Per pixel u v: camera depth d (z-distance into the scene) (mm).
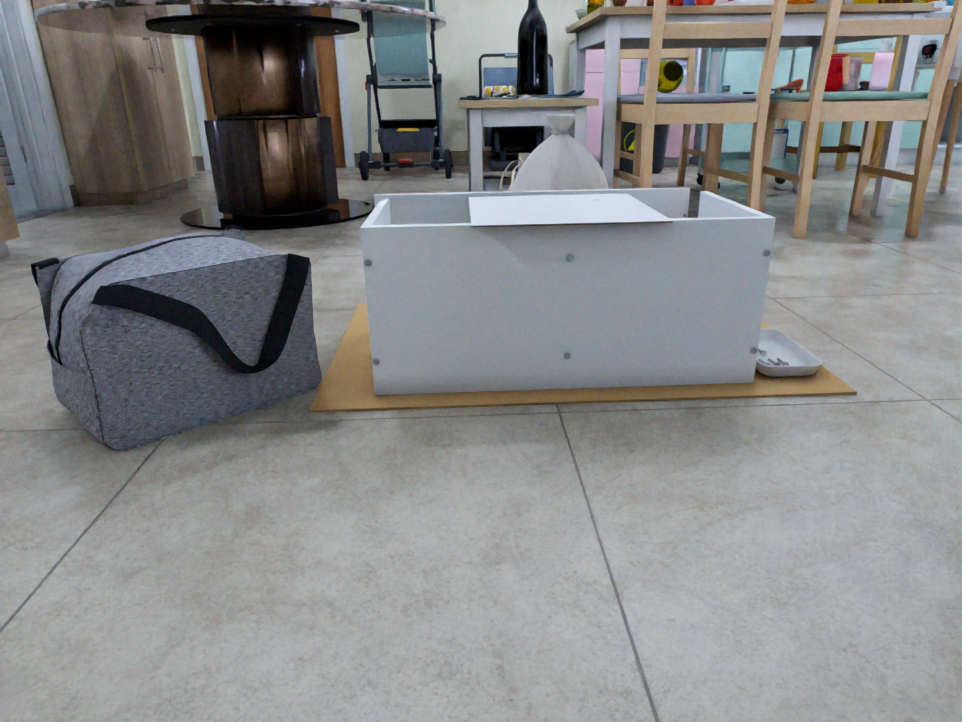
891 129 2577
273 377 1131
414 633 650
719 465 932
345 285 1845
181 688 593
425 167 4792
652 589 702
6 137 3023
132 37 3208
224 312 1044
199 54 4533
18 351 1397
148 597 702
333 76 4620
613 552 760
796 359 1268
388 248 1064
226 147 2698
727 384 1175
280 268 1091
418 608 681
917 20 2099
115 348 949
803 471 914
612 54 2433
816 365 1185
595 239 1075
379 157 4817
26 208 3138
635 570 731
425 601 691
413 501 861
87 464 960
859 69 2398
